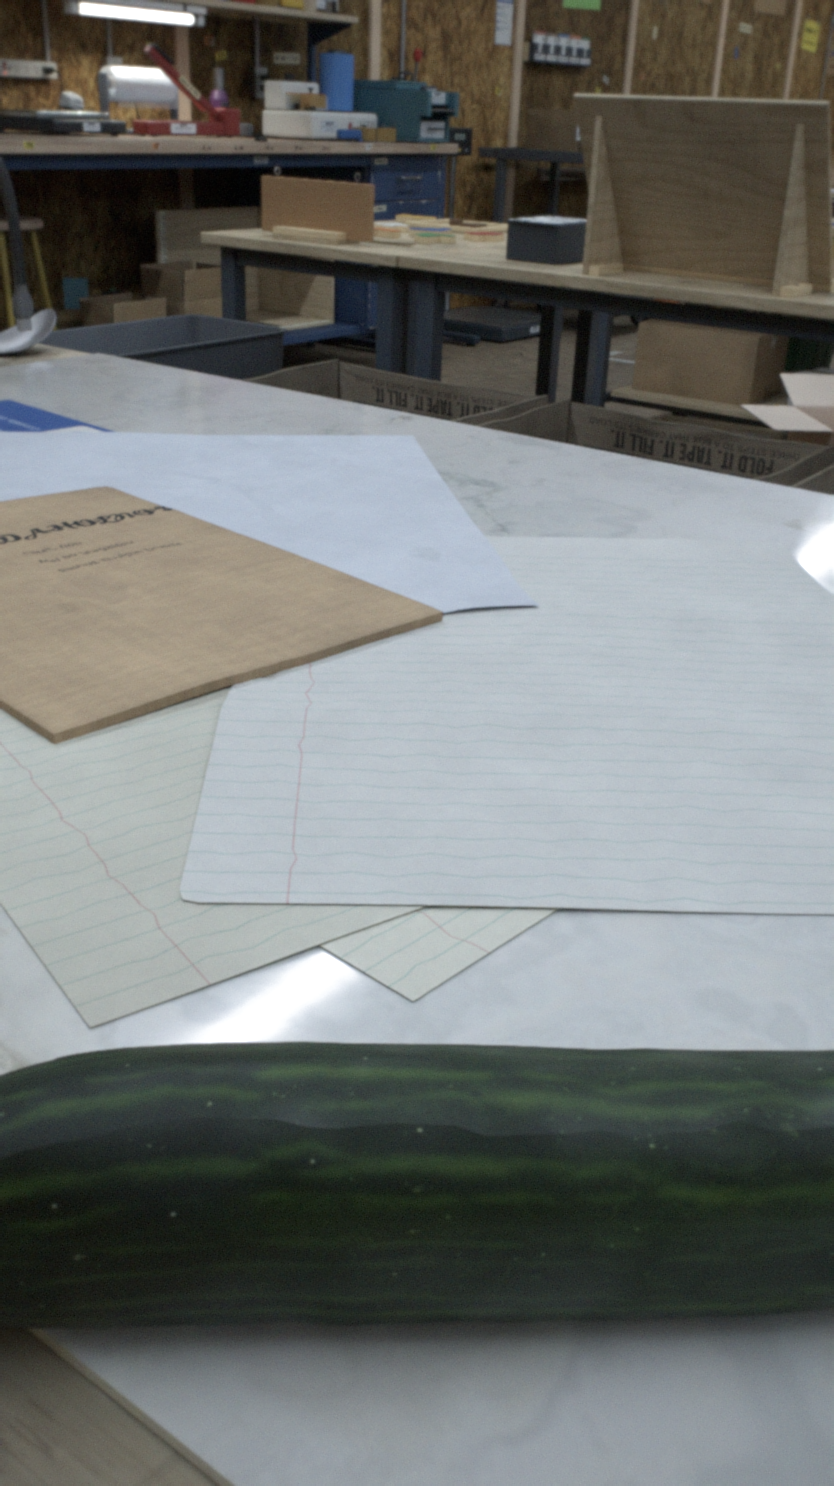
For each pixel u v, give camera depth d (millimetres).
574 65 7340
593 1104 177
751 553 531
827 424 3670
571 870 301
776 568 515
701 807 331
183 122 4679
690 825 323
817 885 301
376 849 306
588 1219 172
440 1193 171
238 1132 171
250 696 380
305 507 565
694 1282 178
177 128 4662
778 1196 175
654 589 486
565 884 296
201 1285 172
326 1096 175
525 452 679
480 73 6689
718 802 334
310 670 402
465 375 5614
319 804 324
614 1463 171
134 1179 169
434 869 299
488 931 280
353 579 470
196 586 456
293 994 258
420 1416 176
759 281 2345
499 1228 172
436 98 5167
